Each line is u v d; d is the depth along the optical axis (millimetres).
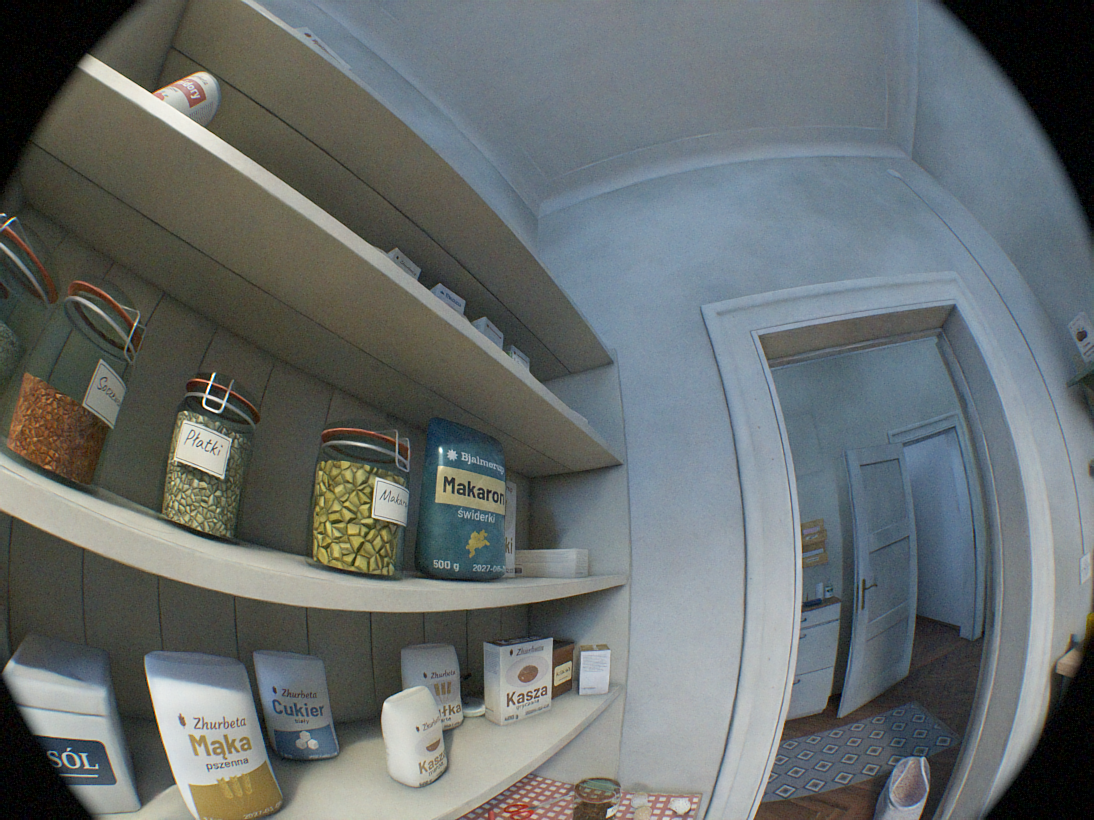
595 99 870
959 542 978
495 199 1107
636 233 1099
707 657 569
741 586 598
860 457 1577
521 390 480
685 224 996
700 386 810
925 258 397
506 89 830
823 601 1542
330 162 319
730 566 630
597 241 1186
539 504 882
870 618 1130
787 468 611
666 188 1107
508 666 455
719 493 703
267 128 205
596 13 430
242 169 115
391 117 274
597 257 1153
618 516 764
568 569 637
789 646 458
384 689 388
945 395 1241
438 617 545
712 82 643
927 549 1560
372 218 453
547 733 376
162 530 99
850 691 931
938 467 1497
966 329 290
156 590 141
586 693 552
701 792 371
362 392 479
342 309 304
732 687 501
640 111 897
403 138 316
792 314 694
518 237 533
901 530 1270
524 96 870
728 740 419
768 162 863
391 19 369
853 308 577
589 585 524
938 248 346
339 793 130
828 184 675
